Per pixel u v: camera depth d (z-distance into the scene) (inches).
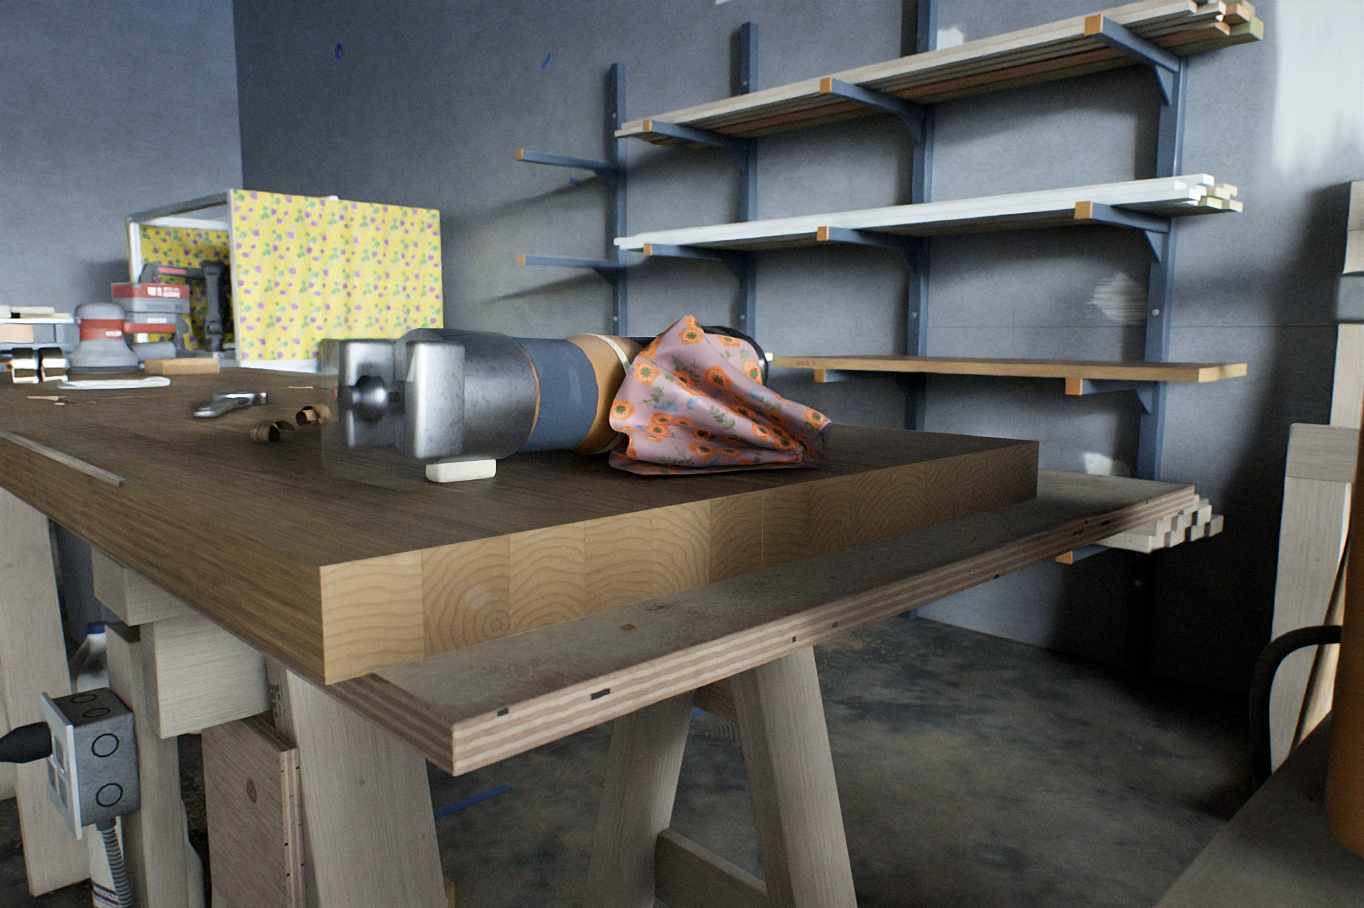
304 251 164.85
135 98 245.31
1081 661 103.35
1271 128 87.46
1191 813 70.86
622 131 127.41
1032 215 91.15
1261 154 88.22
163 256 196.84
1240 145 89.38
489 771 77.54
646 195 148.24
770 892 37.19
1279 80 86.67
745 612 17.14
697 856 44.42
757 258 133.18
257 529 15.90
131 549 20.47
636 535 17.53
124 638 37.47
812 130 124.46
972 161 108.81
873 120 117.71
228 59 259.81
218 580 16.56
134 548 20.29
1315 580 63.36
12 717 60.34
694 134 123.12
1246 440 91.25
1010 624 110.59
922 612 119.02
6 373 71.54
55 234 236.07
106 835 38.38
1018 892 60.92
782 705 37.39
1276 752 65.96
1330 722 16.04
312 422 34.14
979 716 88.64
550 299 168.38
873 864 64.10
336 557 13.96
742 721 37.49
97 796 36.40
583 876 62.67
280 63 240.43
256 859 26.83
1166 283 93.47
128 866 40.14
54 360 58.77
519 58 168.56
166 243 197.12
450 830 68.41
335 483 20.65
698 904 44.66
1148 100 94.79
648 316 150.41
